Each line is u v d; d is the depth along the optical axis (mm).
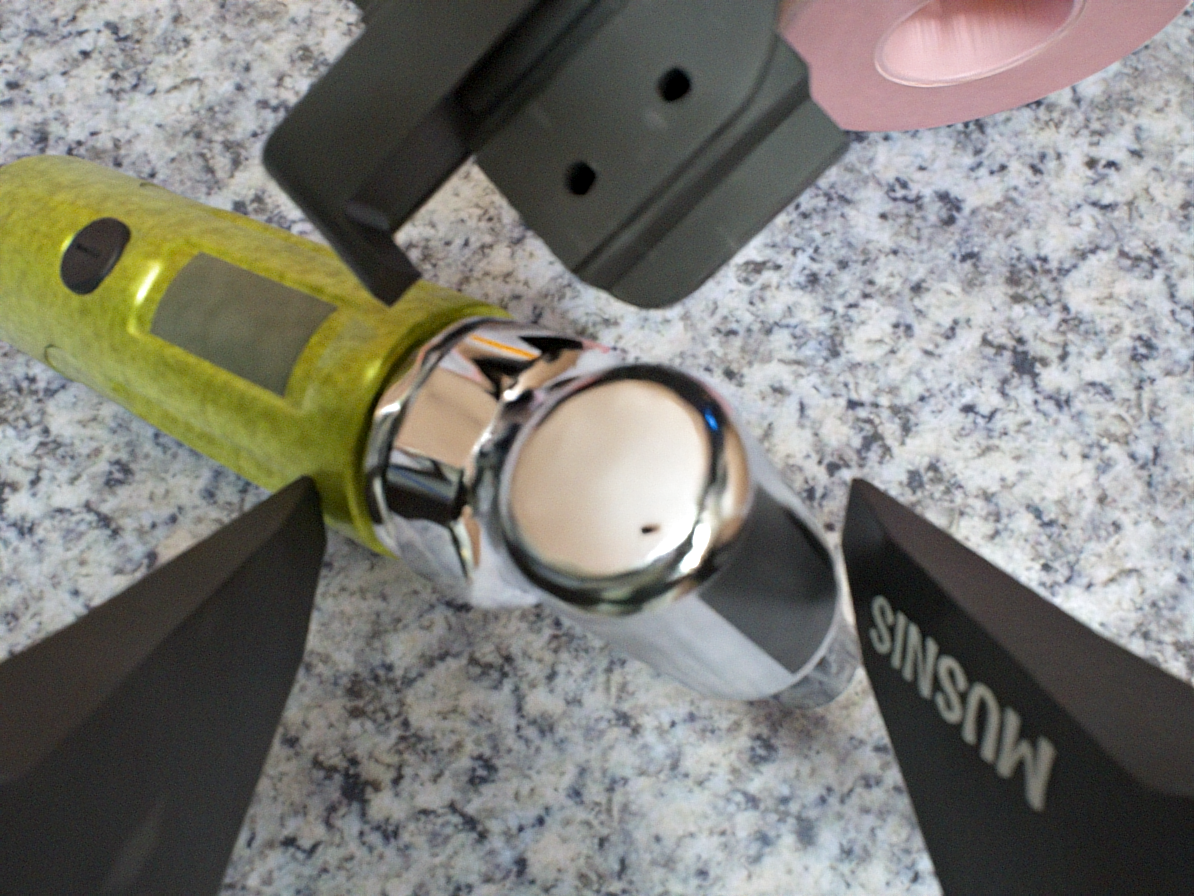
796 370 200
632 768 187
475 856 184
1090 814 78
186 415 138
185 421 142
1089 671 85
